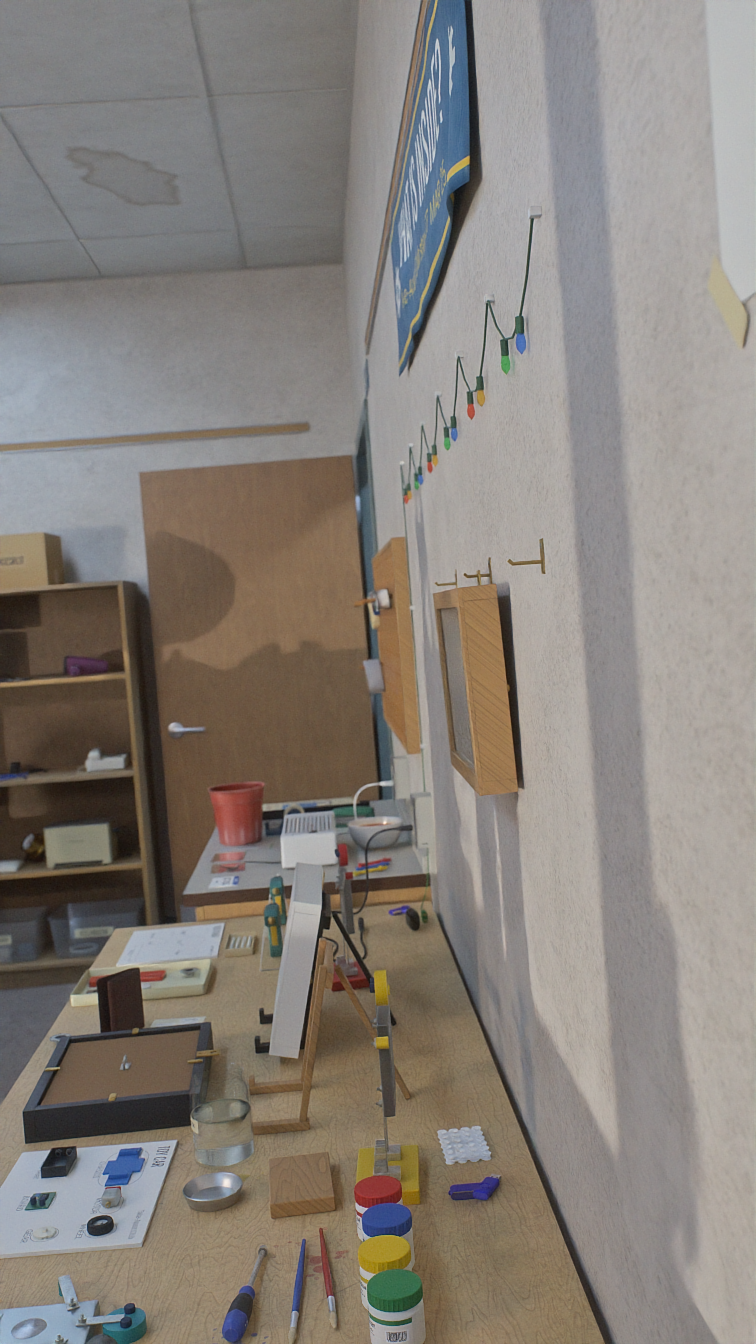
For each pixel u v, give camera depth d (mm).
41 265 5006
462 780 2061
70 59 3242
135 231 4674
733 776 670
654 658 811
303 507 5035
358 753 5081
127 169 4035
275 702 5082
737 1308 740
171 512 5057
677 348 710
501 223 1262
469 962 2183
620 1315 1092
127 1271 1305
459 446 1750
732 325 612
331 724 5079
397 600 2920
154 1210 1438
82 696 5318
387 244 2706
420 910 2781
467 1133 1569
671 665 773
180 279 5271
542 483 1151
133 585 5197
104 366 5273
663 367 740
